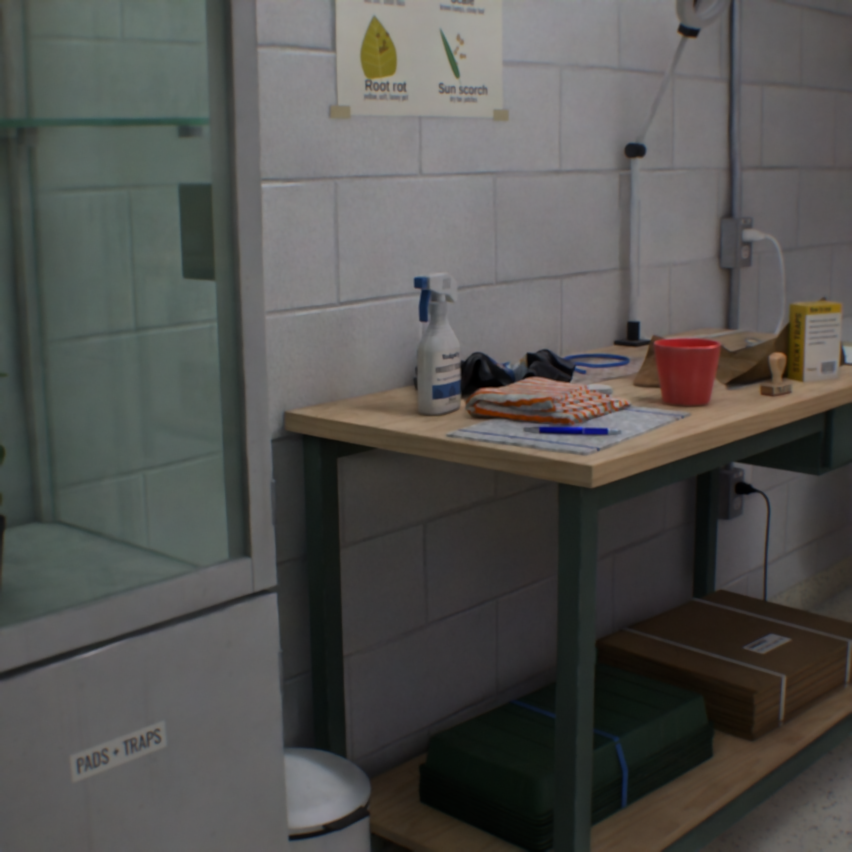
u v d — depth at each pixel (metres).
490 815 2.160
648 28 2.746
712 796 2.267
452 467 2.467
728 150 3.049
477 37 2.351
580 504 1.784
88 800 1.351
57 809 1.324
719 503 3.196
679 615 2.866
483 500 2.549
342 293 2.198
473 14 2.335
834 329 2.335
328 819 1.845
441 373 2.058
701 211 2.995
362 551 2.319
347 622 2.316
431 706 2.519
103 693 1.349
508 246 2.500
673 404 2.131
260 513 1.476
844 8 3.407
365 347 2.255
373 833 2.439
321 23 2.079
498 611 2.633
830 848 2.423
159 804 1.423
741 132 3.084
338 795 1.883
